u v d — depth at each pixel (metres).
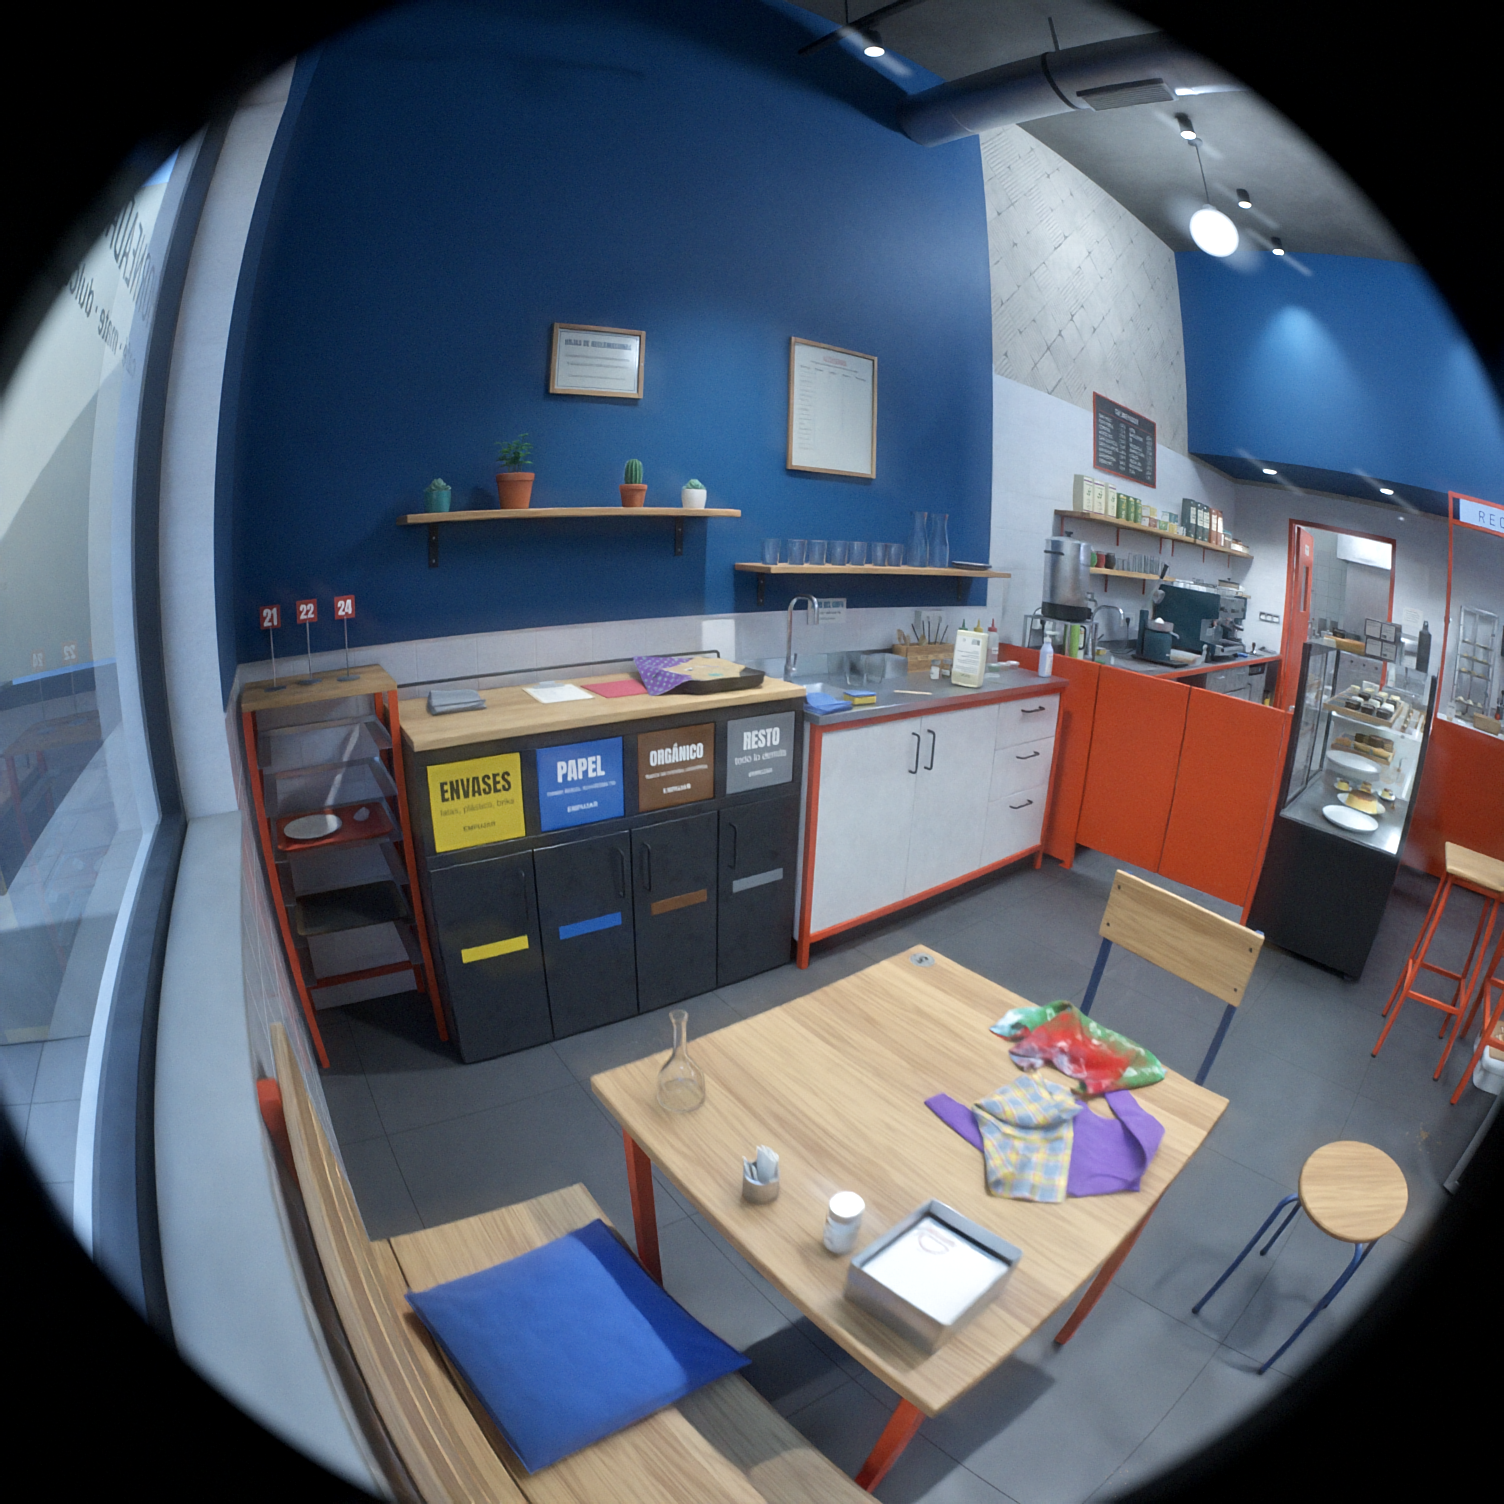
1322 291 3.345
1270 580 5.436
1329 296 3.312
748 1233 0.761
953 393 3.182
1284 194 2.663
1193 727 2.858
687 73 1.989
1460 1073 1.517
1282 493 5.133
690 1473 0.598
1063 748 3.450
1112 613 4.447
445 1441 0.412
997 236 3.120
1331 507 4.745
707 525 2.638
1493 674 3.310
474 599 2.223
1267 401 4.087
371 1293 0.551
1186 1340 1.015
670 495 2.523
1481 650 3.691
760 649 2.908
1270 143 2.167
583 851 2.109
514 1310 0.781
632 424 2.368
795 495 2.823
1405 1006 2.009
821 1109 0.985
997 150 2.978
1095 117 2.667
